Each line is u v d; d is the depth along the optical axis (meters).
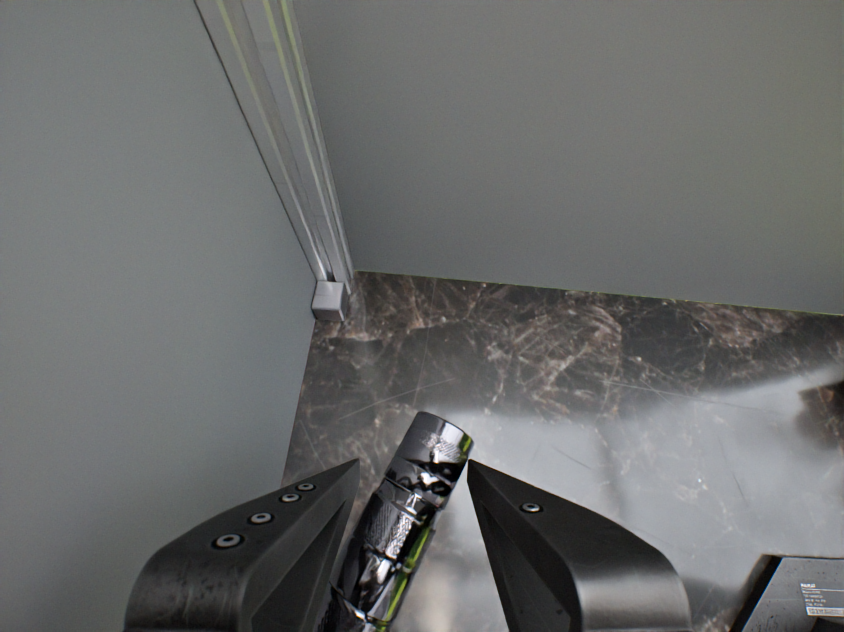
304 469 0.288
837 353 0.359
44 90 0.084
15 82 0.078
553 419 0.316
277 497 0.090
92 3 0.094
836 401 0.338
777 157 0.208
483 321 0.351
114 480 0.116
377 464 0.293
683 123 0.194
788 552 0.282
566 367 0.336
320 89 0.192
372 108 0.200
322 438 0.298
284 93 0.165
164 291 0.133
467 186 0.249
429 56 0.173
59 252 0.092
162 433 0.138
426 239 0.309
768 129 0.193
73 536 0.102
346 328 0.340
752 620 0.254
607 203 0.254
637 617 0.057
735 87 0.174
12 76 0.077
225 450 0.189
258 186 0.201
